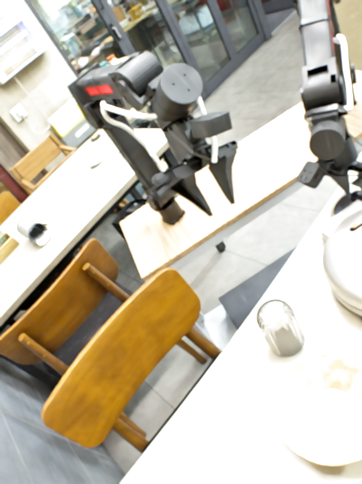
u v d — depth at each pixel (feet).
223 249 6.144
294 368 1.689
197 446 1.859
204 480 1.721
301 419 1.668
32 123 7.418
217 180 1.911
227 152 1.840
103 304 4.528
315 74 1.928
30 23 6.459
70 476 3.176
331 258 1.892
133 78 1.673
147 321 2.724
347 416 1.572
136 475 1.914
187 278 6.213
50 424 2.340
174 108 1.576
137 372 2.785
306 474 1.515
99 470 3.853
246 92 9.886
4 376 4.241
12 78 6.895
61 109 7.508
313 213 5.691
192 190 1.740
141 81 1.692
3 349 3.249
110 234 8.465
